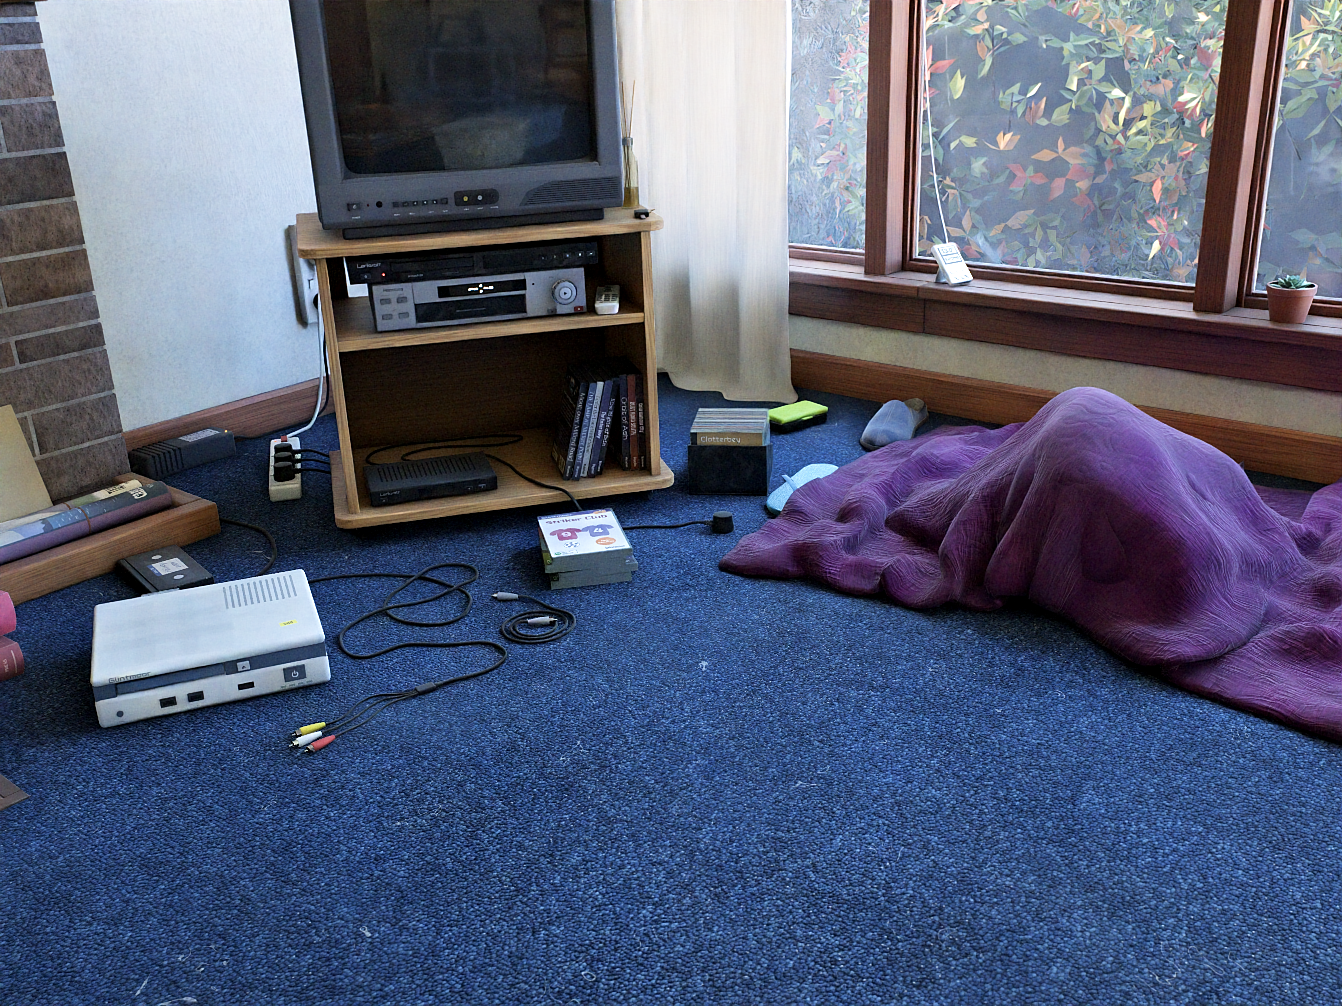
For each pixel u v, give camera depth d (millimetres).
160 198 2762
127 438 2798
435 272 2284
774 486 2604
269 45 2880
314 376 3140
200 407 2929
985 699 1813
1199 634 1855
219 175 2851
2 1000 1347
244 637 1893
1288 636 1858
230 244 2904
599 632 2045
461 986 1333
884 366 3058
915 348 3003
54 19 2534
